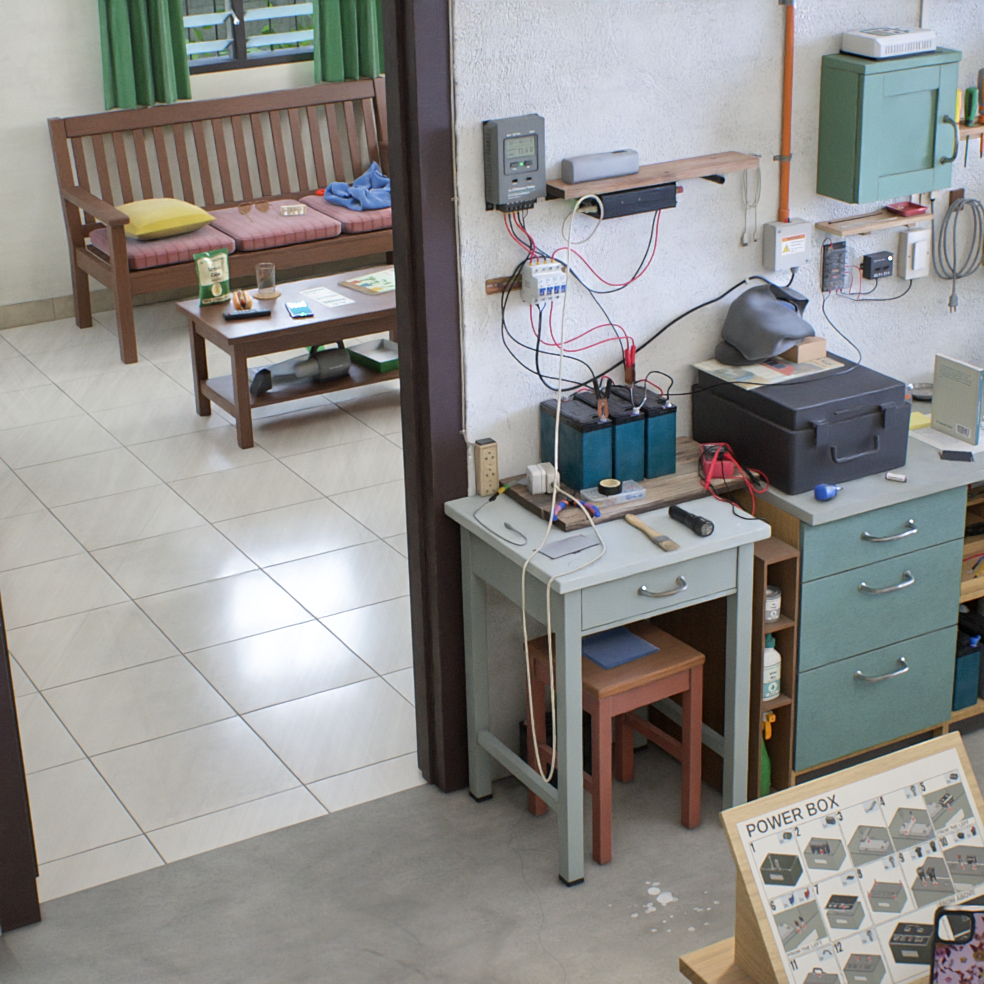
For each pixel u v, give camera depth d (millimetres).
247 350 6602
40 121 7888
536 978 3904
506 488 4236
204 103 8100
